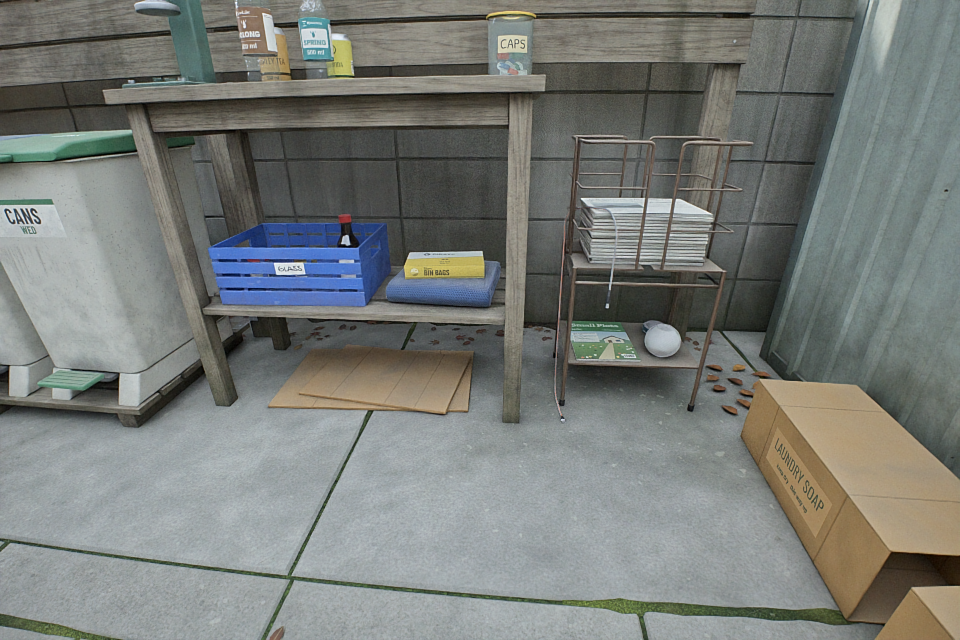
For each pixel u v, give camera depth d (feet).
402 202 5.046
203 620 2.254
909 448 2.569
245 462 3.332
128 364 3.556
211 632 2.199
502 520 2.846
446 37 3.689
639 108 4.404
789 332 4.272
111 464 3.296
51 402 3.641
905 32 2.927
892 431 2.715
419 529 2.786
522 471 3.242
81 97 4.845
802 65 4.096
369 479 3.178
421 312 3.464
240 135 3.979
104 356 3.544
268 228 4.233
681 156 3.000
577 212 4.912
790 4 3.898
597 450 3.437
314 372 4.461
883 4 3.126
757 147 4.449
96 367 3.613
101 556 2.584
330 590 2.420
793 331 4.209
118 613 2.270
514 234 3.047
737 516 2.838
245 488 3.094
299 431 3.668
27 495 2.997
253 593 2.396
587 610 2.310
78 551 2.623
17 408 3.939
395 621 2.266
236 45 3.855
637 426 3.697
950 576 2.324
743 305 5.192
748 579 2.439
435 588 2.442
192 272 3.449
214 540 2.701
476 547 2.665
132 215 3.414
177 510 2.909
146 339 3.638
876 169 3.218
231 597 2.372
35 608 2.272
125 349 3.496
